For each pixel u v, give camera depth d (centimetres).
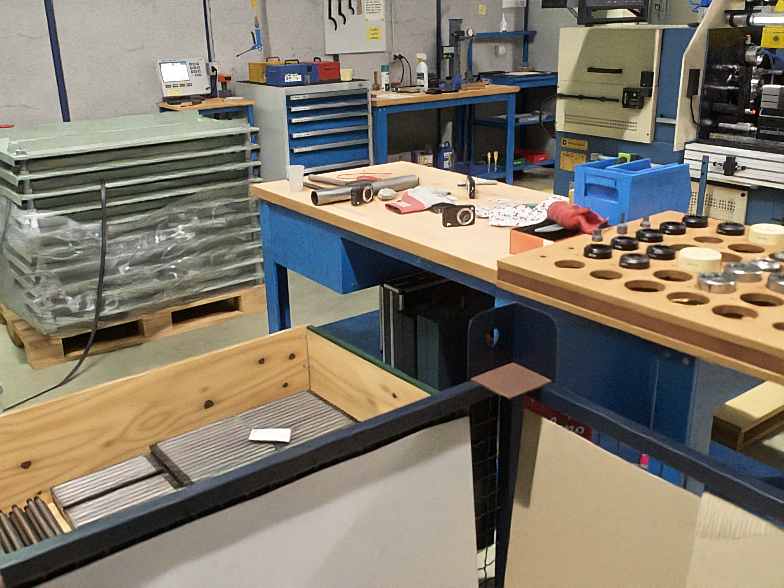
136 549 129.5
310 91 528.3
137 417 241.7
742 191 365.6
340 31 606.9
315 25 595.1
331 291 448.1
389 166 336.2
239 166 390.0
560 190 458.8
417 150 684.8
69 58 498.9
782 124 349.0
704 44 366.7
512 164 662.5
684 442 165.9
